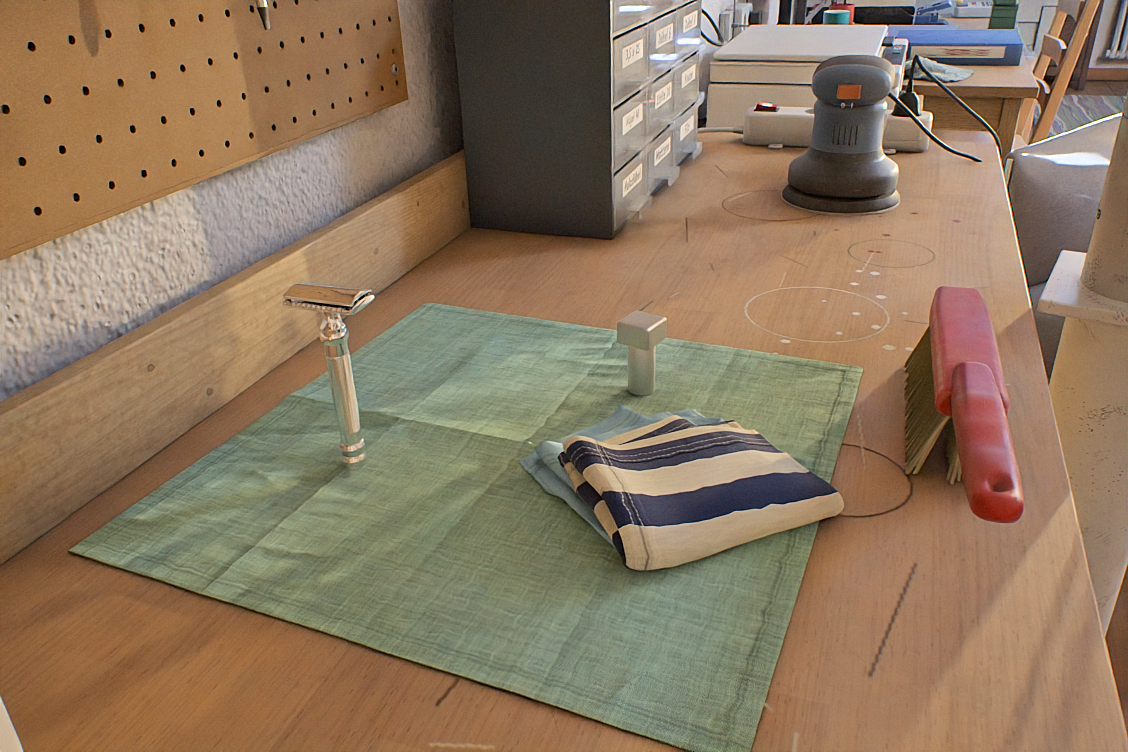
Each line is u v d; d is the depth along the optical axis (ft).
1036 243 5.936
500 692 1.285
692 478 1.593
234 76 2.002
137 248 1.909
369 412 1.984
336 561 1.548
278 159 2.300
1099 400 2.639
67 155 1.631
